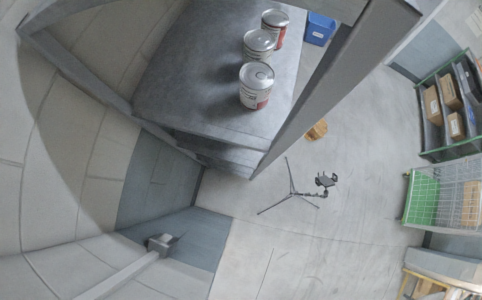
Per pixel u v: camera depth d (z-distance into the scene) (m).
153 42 0.490
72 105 0.280
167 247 0.507
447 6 0.589
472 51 0.738
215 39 0.500
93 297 0.188
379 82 2.011
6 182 0.125
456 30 0.744
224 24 0.513
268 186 1.759
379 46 0.077
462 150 1.257
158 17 0.450
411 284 1.501
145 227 0.709
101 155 0.425
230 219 1.570
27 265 0.129
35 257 0.167
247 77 0.358
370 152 1.832
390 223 1.685
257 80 0.356
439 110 1.504
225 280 1.586
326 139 1.848
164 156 0.857
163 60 0.485
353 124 1.886
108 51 0.329
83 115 0.324
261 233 1.679
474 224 0.648
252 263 1.624
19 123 0.148
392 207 1.719
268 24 0.391
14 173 0.147
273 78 0.358
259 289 1.570
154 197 0.842
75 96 0.281
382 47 0.077
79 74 0.238
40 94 0.184
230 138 0.444
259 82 0.355
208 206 1.718
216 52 0.490
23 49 0.103
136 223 0.699
